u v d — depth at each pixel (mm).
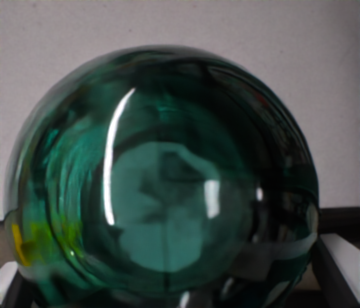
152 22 445
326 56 469
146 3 446
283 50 462
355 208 462
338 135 464
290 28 465
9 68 423
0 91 420
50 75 428
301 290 854
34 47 427
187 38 449
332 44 471
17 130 420
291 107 459
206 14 454
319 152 460
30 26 428
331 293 140
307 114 461
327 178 460
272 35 462
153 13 446
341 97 468
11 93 421
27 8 429
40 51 428
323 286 147
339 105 467
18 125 420
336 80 468
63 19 433
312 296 770
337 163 462
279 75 460
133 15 443
